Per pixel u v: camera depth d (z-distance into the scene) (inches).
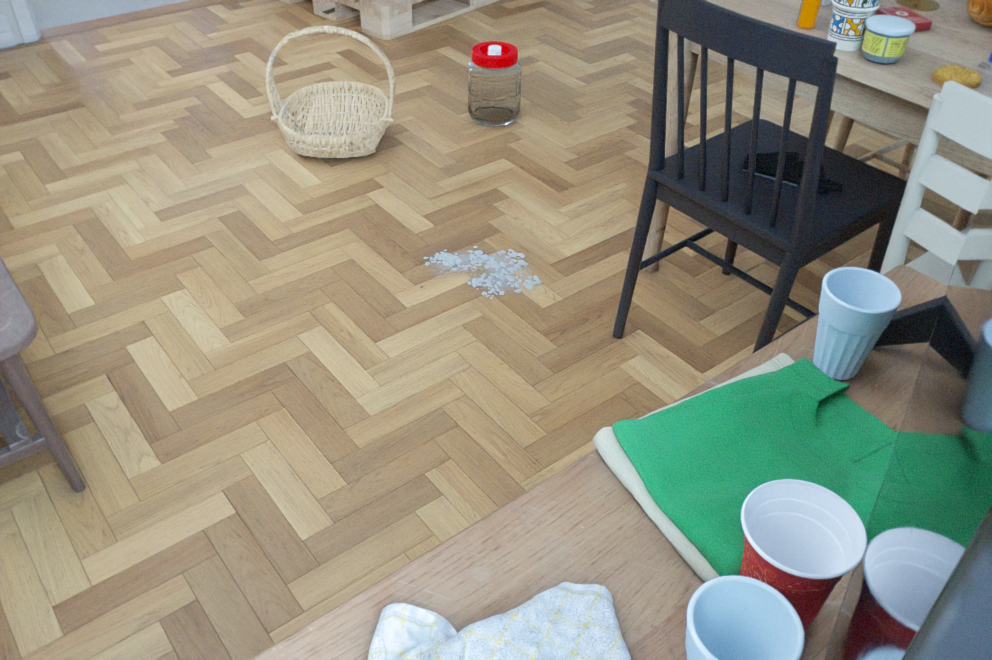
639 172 110.04
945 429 14.15
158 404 75.92
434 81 130.87
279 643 24.15
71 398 76.31
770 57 57.54
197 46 139.87
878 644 11.90
